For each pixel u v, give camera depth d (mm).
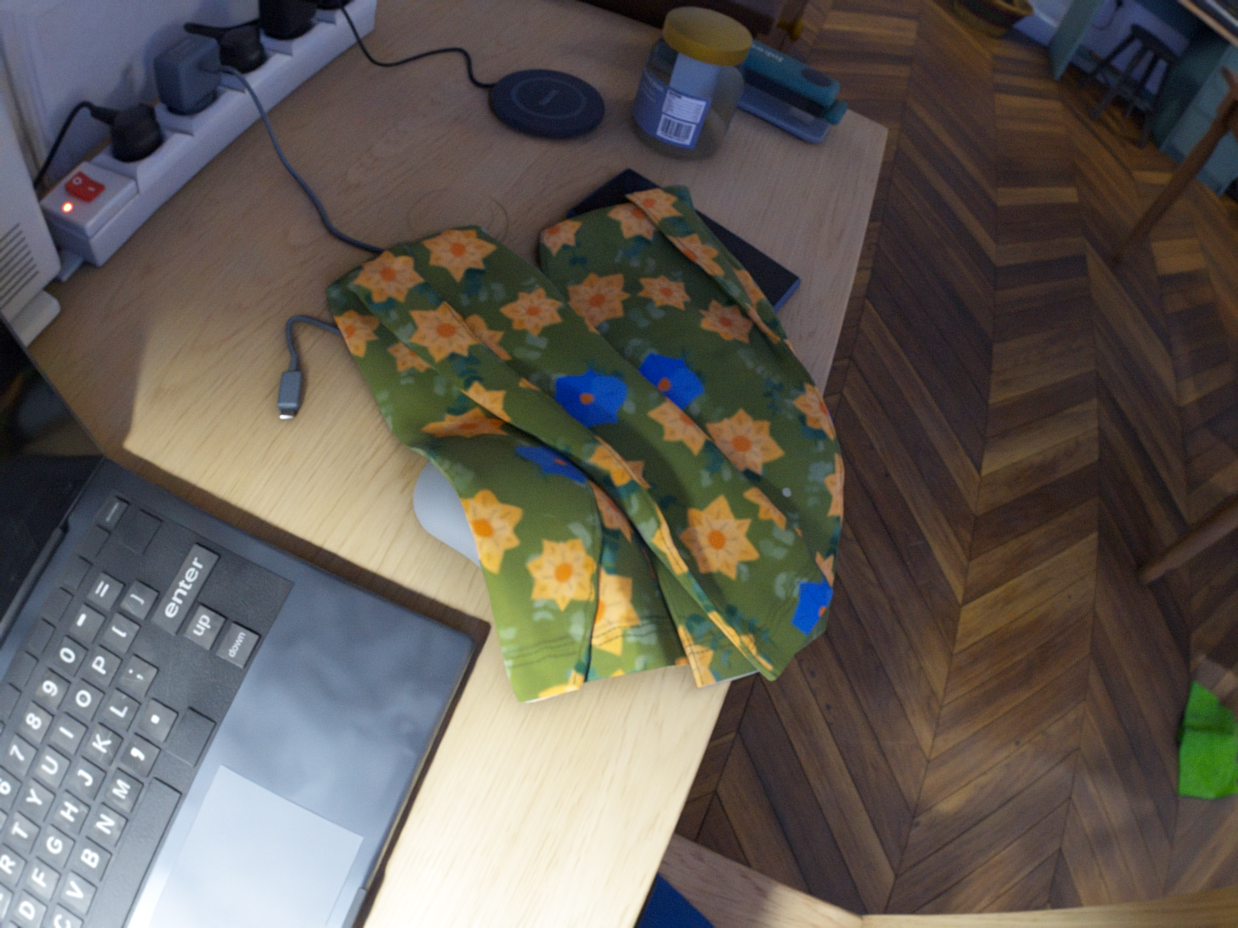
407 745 338
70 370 411
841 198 616
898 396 1534
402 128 563
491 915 317
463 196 534
